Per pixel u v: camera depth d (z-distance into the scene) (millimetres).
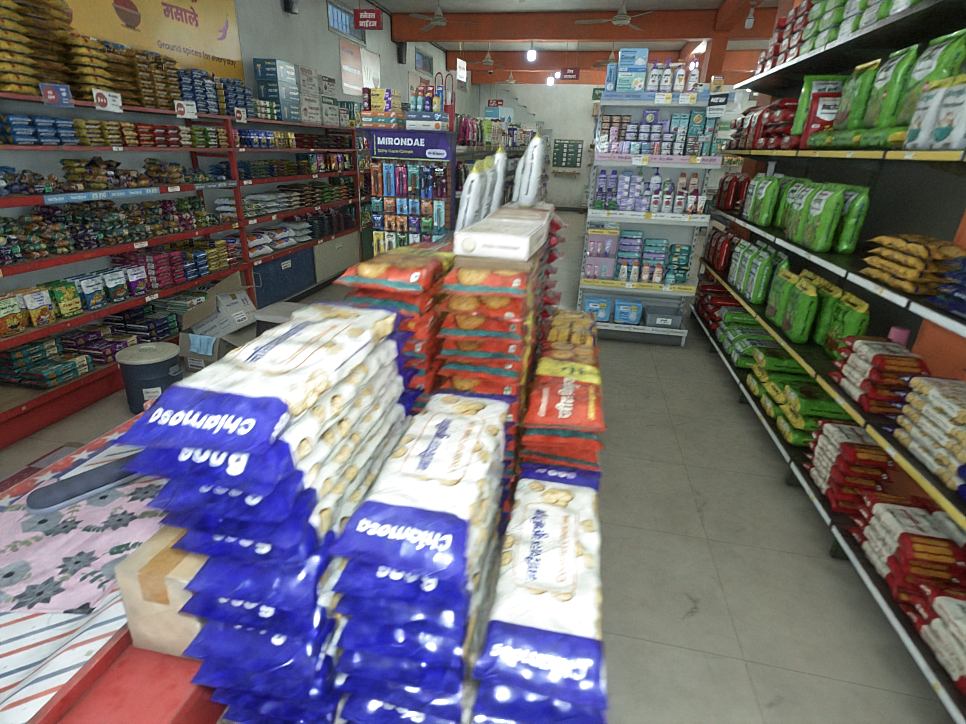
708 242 5058
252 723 825
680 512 2525
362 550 681
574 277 7037
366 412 844
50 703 778
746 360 3780
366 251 7159
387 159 4100
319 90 5727
